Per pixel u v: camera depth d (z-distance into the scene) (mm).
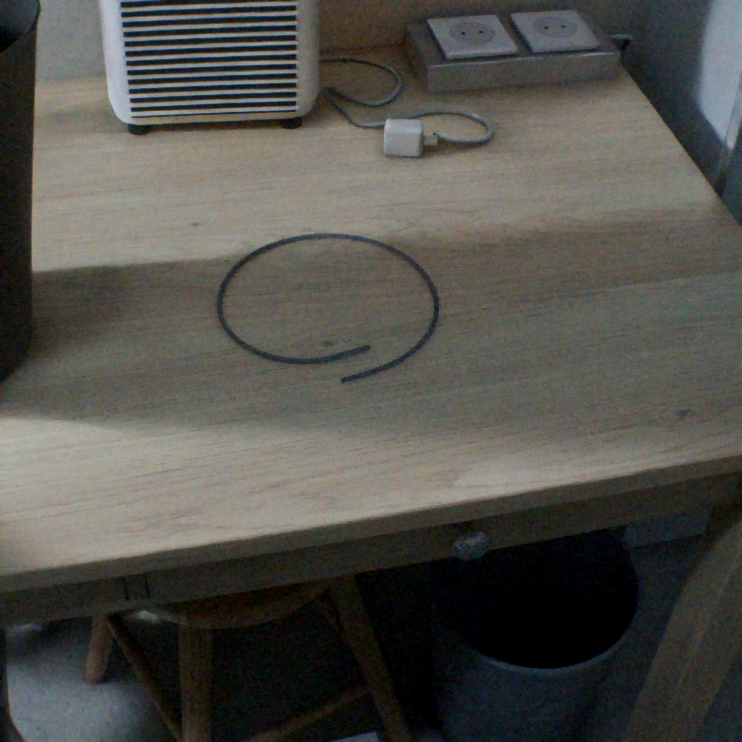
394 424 965
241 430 955
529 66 1323
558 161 1235
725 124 1306
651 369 1020
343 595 1332
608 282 1099
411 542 996
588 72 1346
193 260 1102
